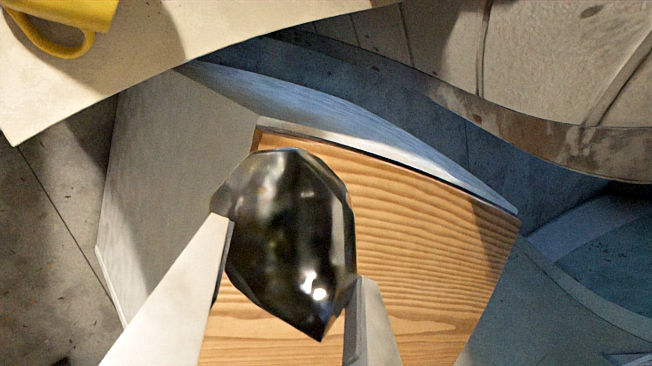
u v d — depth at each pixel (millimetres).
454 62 444
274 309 141
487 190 763
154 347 113
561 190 1685
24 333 1708
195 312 121
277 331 827
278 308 140
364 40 622
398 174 648
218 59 1182
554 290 1506
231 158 664
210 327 789
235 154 651
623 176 321
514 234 780
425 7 430
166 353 113
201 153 759
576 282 1459
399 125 1384
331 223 130
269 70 1219
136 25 367
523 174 1582
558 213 1794
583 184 1684
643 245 1498
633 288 1411
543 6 323
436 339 951
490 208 721
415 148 815
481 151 1479
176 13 362
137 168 1090
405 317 877
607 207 1681
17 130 417
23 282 1568
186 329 117
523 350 1473
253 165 149
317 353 889
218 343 818
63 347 1787
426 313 883
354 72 1236
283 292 139
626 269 1468
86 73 392
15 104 399
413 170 668
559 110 345
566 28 316
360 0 353
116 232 1287
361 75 1244
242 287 150
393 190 667
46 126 420
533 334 1476
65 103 408
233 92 718
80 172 1355
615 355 1225
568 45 319
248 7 362
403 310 861
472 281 850
